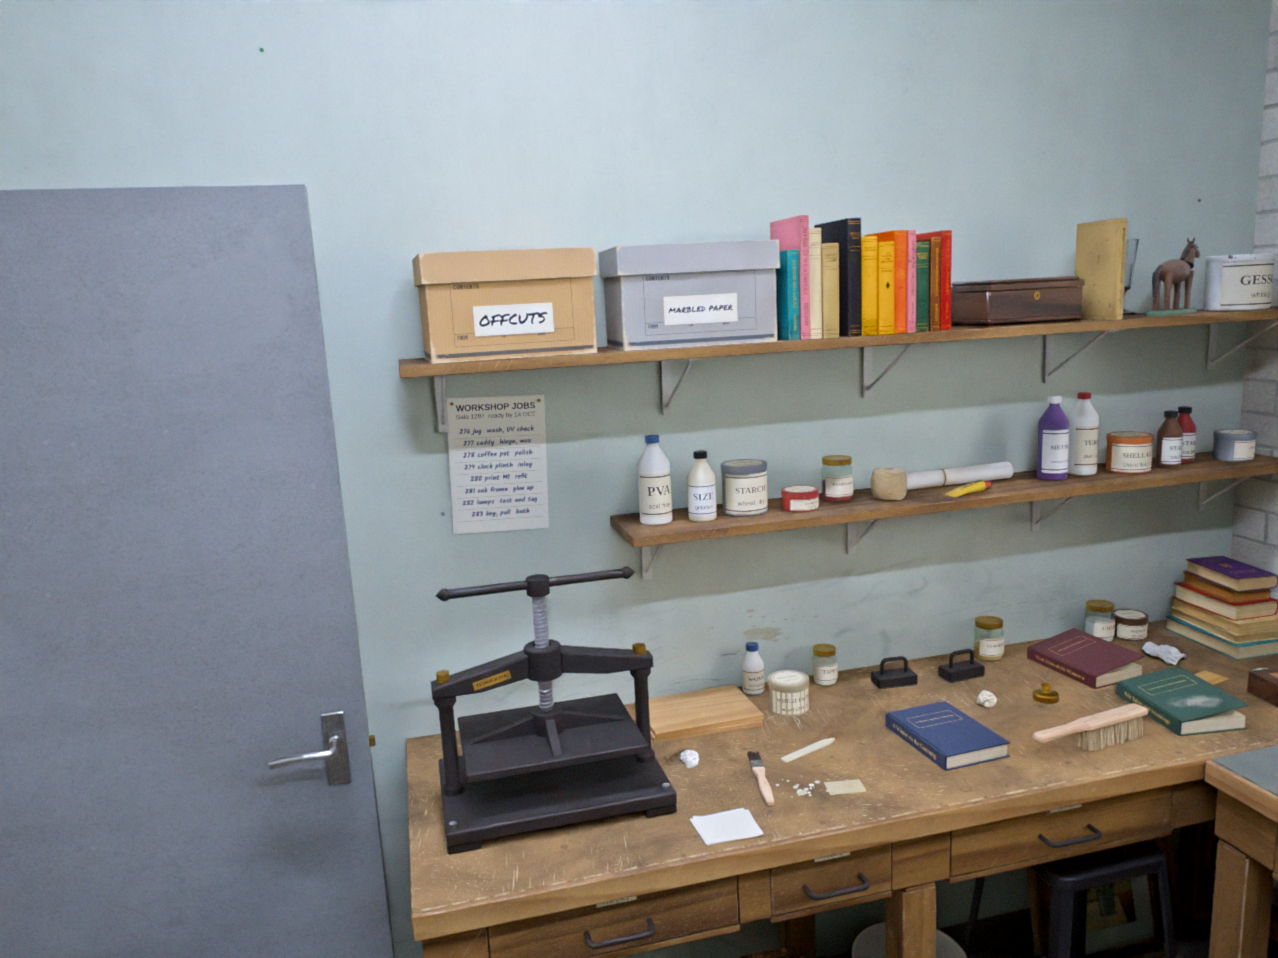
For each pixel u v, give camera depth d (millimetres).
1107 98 2261
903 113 2138
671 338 1855
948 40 2134
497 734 1761
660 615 2205
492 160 1932
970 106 2176
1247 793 1744
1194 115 2329
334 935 1903
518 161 1945
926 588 2375
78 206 1565
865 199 2151
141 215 1591
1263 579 2300
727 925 1664
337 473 1746
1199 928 2669
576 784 1770
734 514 2060
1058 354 2352
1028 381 2344
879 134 2132
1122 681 2125
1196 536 2562
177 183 1795
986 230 2242
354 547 1999
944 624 2408
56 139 1733
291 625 1773
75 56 1718
